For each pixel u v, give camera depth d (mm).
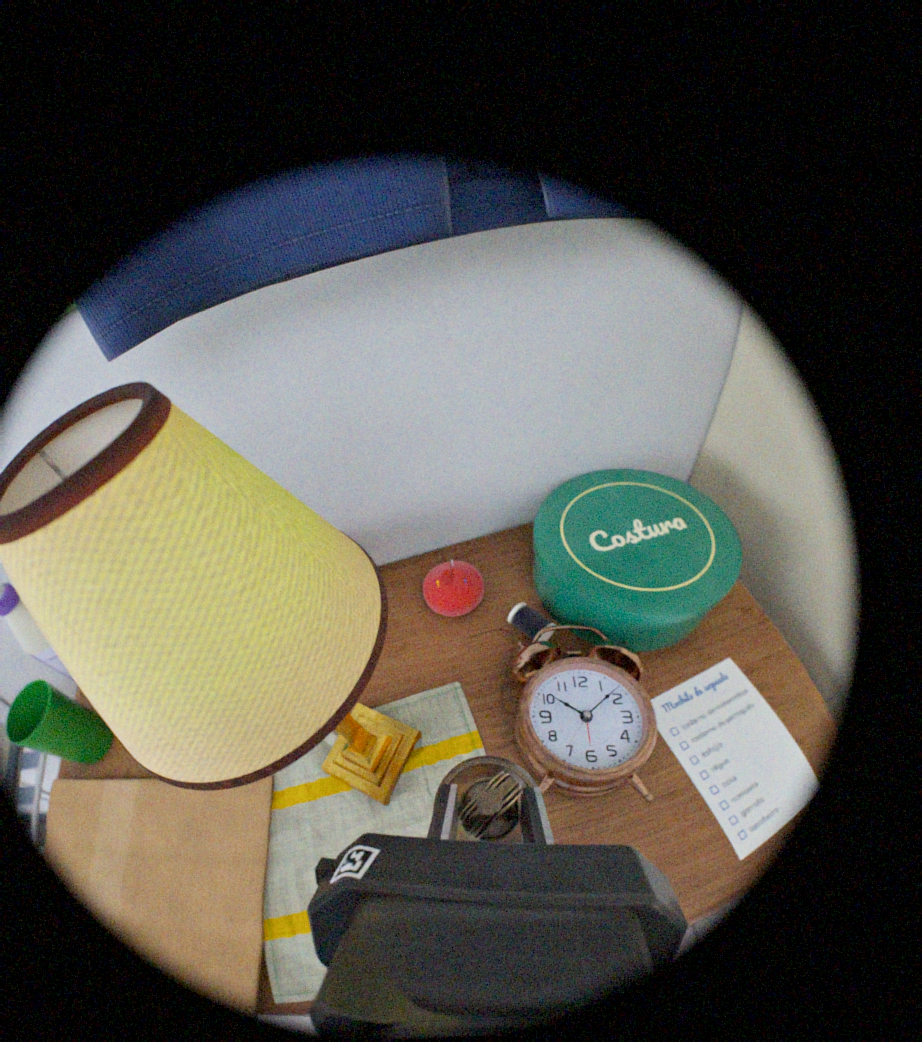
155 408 94
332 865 131
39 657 392
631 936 85
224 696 116
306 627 128
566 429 396
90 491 81
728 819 270
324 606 134
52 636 100
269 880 311
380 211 164
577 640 387
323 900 114
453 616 431
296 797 349
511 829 182
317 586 133
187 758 125
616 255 267
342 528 442
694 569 326
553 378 348
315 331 281
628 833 284
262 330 272
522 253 261
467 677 387
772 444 340
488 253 258
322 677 134
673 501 375
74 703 382
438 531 476
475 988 77
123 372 268
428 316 288
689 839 270
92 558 87
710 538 341
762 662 334
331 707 139
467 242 250
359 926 97
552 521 389
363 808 334
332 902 113
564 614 382
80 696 468
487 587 445
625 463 447
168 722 115
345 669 141
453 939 92
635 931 87
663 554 342
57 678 551
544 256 264
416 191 158
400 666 408
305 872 310
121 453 85
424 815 321
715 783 288
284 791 354
